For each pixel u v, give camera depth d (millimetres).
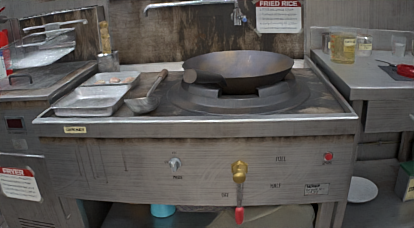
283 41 1459
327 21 1420
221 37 1481
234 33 1469
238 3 1369
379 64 1162
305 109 909
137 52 1543
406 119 931
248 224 1285
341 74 1046
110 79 1219
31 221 1248
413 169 1221
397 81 951
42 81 1186
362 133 1595
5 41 1500
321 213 949
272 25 1438
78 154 930
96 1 1488
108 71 1310
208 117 845
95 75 1270
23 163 1134
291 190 904
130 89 1148
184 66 1094
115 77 1237
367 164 1593
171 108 977
